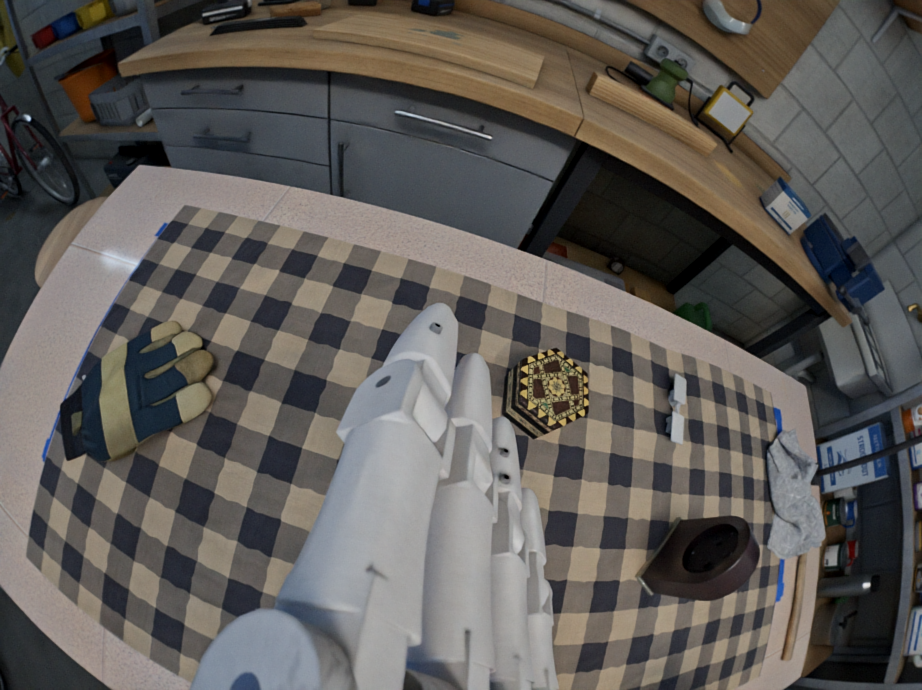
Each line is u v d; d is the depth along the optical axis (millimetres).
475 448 63
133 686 142
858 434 628
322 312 408
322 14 495
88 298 323
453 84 422
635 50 677
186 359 322
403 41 401
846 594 425
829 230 489
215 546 264
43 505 193
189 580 238
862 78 313
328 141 587
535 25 686
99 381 275
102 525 223
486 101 440
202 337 355
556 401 361
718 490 426
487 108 483
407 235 492
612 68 713
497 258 511
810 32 319
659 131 519
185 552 250
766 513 428
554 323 481
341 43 402
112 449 245
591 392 446
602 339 491
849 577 452
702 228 1167
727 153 670
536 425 368
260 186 477
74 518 209
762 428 510
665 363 505
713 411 490
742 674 277
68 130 634
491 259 507
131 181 426
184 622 213
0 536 132
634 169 516
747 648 302
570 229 1399
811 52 381
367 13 478
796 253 513
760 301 1381
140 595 207
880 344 746
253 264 413
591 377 457
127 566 216
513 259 518
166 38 386
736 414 504
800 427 553
